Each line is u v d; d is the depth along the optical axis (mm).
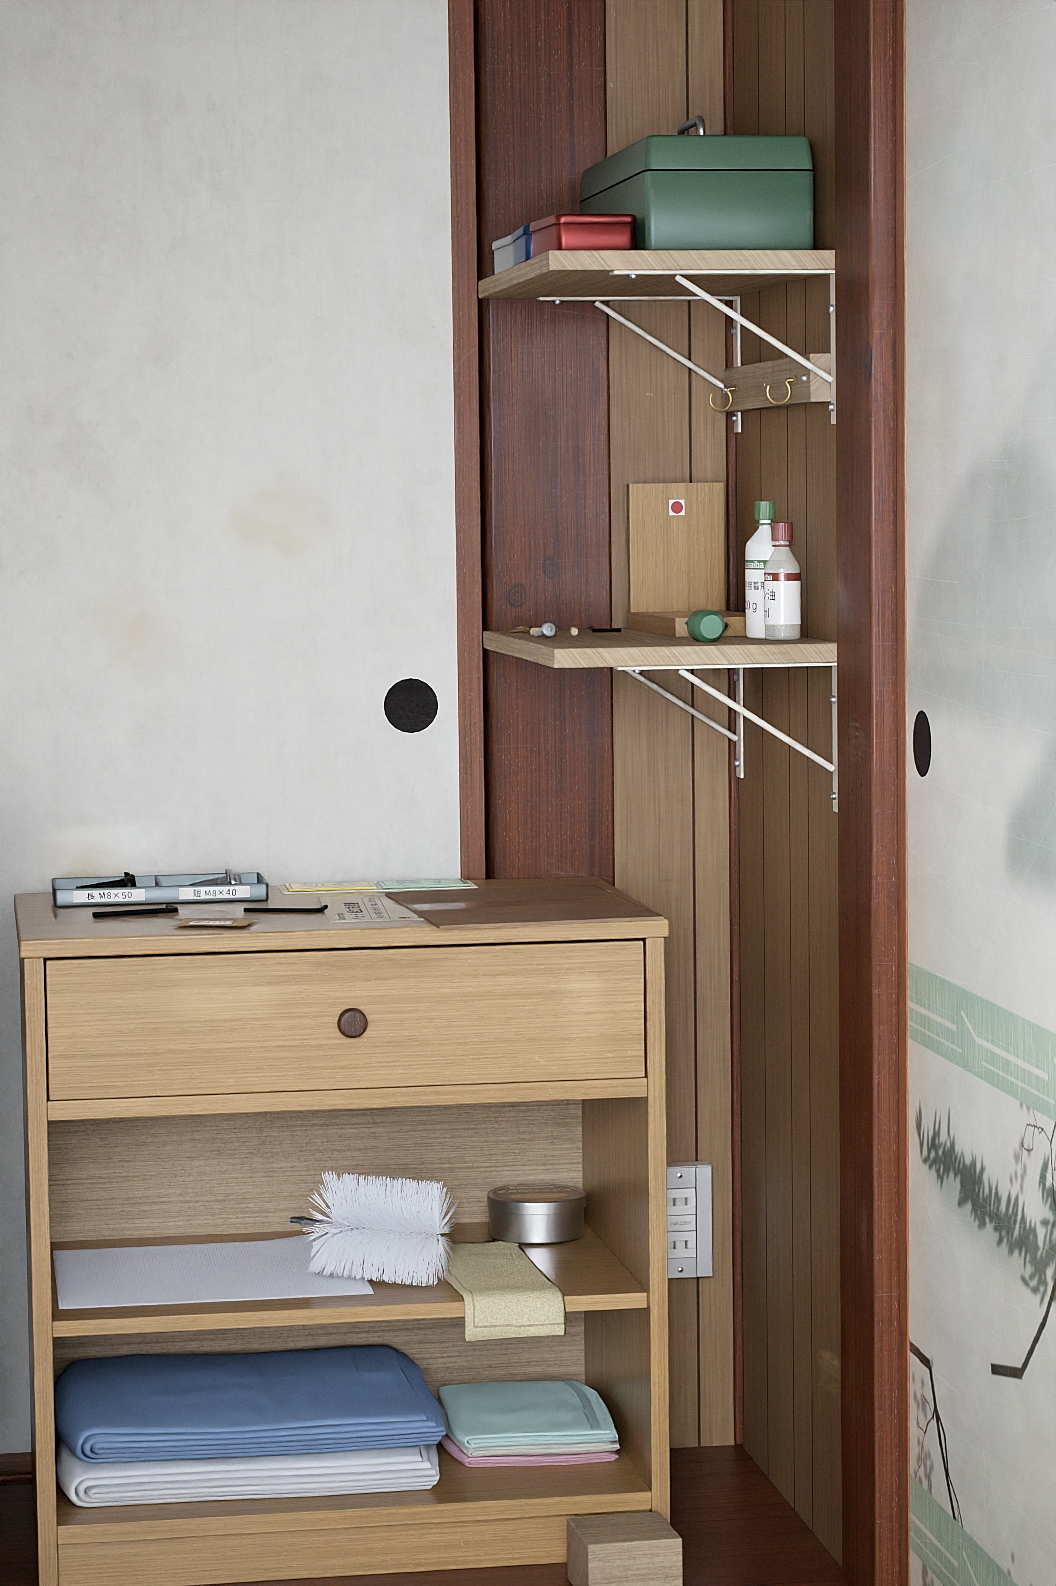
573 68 3625
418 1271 3373
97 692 3642
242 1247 3581
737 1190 3751
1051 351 2656
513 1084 3313
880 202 3084
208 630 3655
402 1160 3680
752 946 3662
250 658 3664
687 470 3686
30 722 3634
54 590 3627
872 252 3087
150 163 3606
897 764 3128
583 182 3562
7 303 3595
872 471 3103
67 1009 3242
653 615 3529
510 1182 3700
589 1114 3657
